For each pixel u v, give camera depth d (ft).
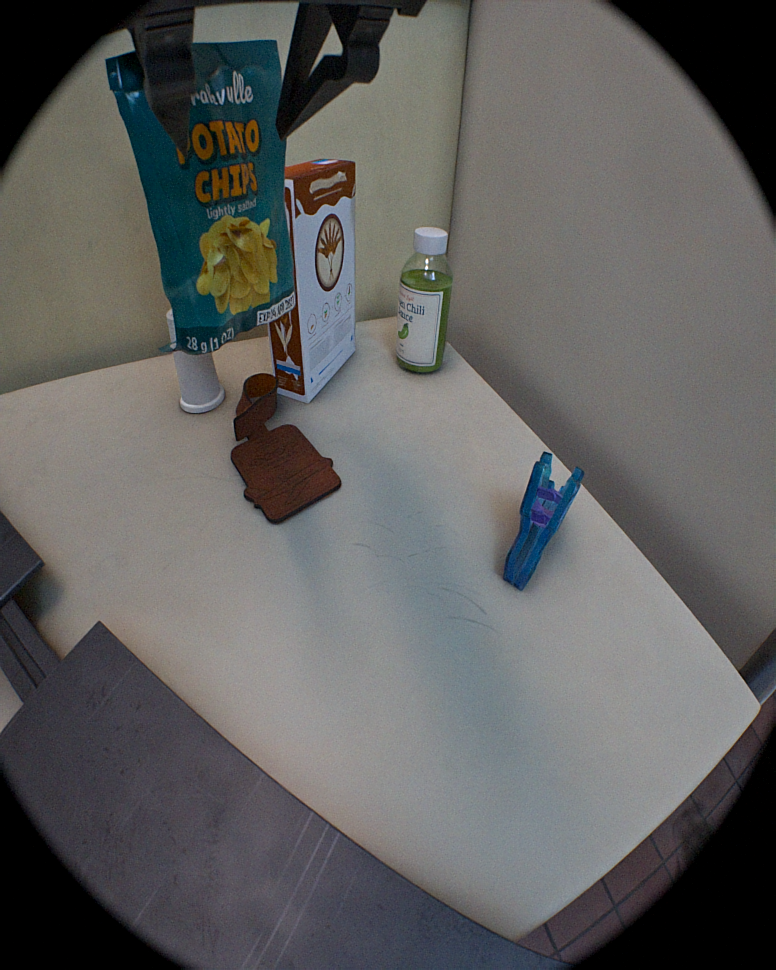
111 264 1.559
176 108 0.511
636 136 0.989
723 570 0.979
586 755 0.737
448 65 1.607
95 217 1.445
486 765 0.730
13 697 0.741
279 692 0.812
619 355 1.211
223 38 1.293
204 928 0.458
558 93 1.204
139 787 0.572
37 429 1.372
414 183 1.845
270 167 0.899
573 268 1.321
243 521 1.119
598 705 0.804
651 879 2.270
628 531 1.287
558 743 0.755
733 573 0.950
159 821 0.544
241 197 0.831
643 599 0.982
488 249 1.750
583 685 0.834
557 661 0.872
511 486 1.253
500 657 0.878
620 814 0.661
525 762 0.732
